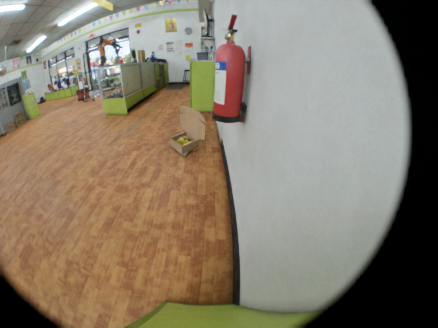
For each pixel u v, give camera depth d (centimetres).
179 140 139.9
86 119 234.4
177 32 445.2
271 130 38.6
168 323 8.1
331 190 12.2
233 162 86.3
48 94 577.8
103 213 73.8
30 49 355.3
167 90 432.5
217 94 63.1
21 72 401.7
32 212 54.7
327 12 7.7
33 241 34.6
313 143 19.1
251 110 57.5
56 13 219.6
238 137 78.5
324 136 16.0
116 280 36.1
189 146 135.2
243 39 59.9
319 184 15.6
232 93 58.5
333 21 7.5
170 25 433.3
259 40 41.2
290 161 26.9
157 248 56.8
